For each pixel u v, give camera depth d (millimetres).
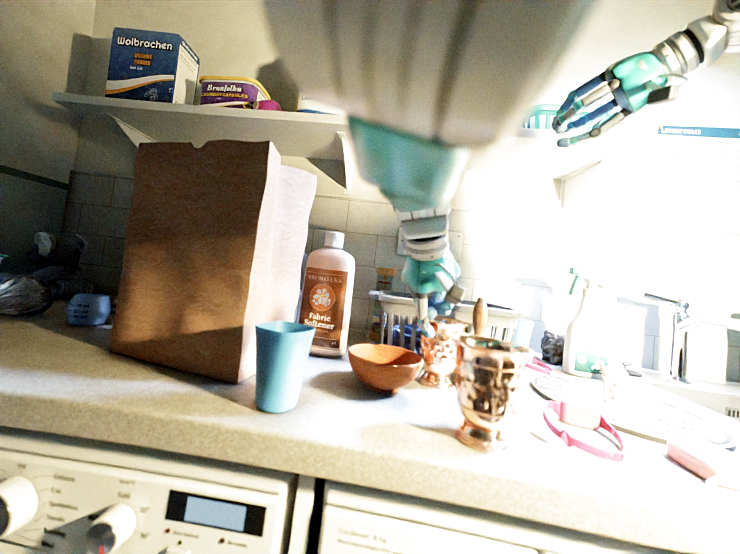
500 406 320
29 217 945
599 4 916
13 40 872
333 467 309
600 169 802
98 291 1006
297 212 546
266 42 1009
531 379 621
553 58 73
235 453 319
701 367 831
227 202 449
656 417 476
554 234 883
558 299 872
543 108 722
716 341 831
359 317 923
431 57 81
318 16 85
